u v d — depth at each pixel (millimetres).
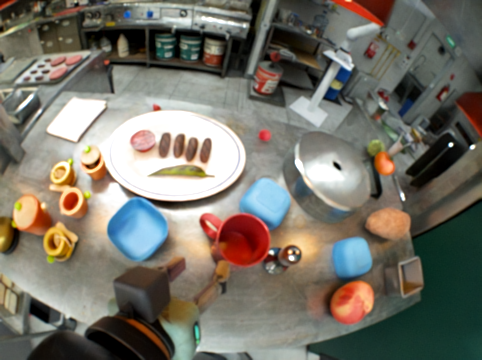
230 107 2001
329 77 1875
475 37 79
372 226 393
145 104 508
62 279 219
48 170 320
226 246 343
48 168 322
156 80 2031
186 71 2261
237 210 394
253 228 315
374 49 2260
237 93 2187
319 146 466
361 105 930
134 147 382
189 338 72
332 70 1801
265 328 269
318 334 270
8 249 180
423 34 1727
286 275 336
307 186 395
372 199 505
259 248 306
